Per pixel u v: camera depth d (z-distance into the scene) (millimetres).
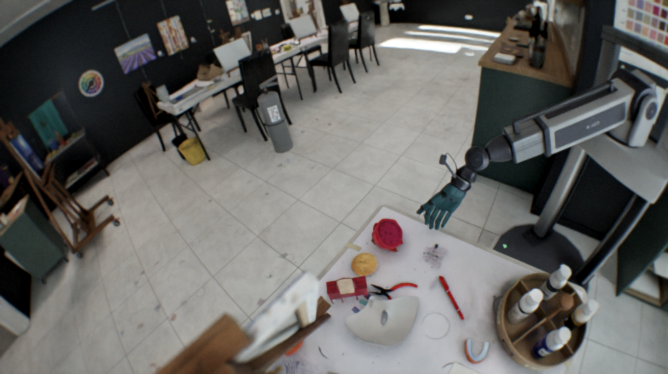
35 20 1747
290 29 4193
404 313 599
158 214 2265
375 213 890
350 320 603
